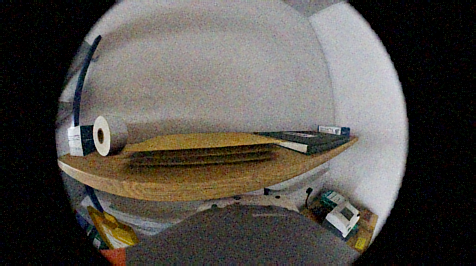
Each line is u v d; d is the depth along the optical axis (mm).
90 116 158
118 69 188
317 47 481
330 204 408
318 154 153
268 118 382
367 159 297
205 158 136
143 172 94
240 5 280
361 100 328
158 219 248
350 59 302
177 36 244
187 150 131
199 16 246
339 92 502
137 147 102
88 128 92
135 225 212
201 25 260
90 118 159
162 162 116
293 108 419
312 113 470
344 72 404
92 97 150
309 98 453
